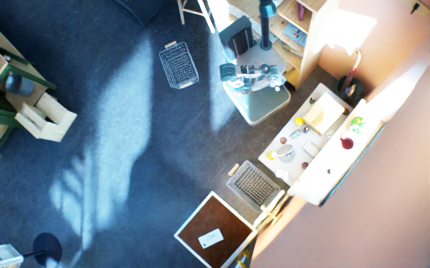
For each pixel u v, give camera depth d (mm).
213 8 2921
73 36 3798
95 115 3612
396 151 737
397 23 1780
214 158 3325
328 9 1894
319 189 2282
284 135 2483
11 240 3628
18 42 3952
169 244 3297
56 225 3542
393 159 714
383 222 506
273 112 3066
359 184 845
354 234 593
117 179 3476
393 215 488
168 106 3475
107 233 3425
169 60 3537
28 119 3480
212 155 3332
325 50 2853
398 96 1793
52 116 3462
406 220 431
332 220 825
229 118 3347
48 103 3491
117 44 3674
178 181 3360
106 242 3415
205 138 3365
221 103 3380
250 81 2207
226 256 3181
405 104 1013
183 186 3345
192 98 3440
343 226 698
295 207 1719
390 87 1782
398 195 530
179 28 3564
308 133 2453
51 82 3773
